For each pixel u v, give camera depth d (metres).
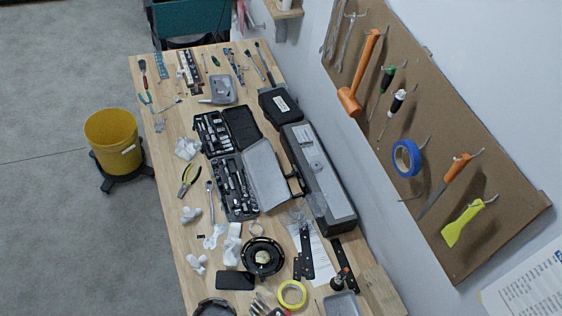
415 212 1.362
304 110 2.165
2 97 3.199
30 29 3.666
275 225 1.775
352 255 1.730
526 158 0.940
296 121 2.062
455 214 1.175
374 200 1.664
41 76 3.361
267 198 1.813
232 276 1.619
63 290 2.423
